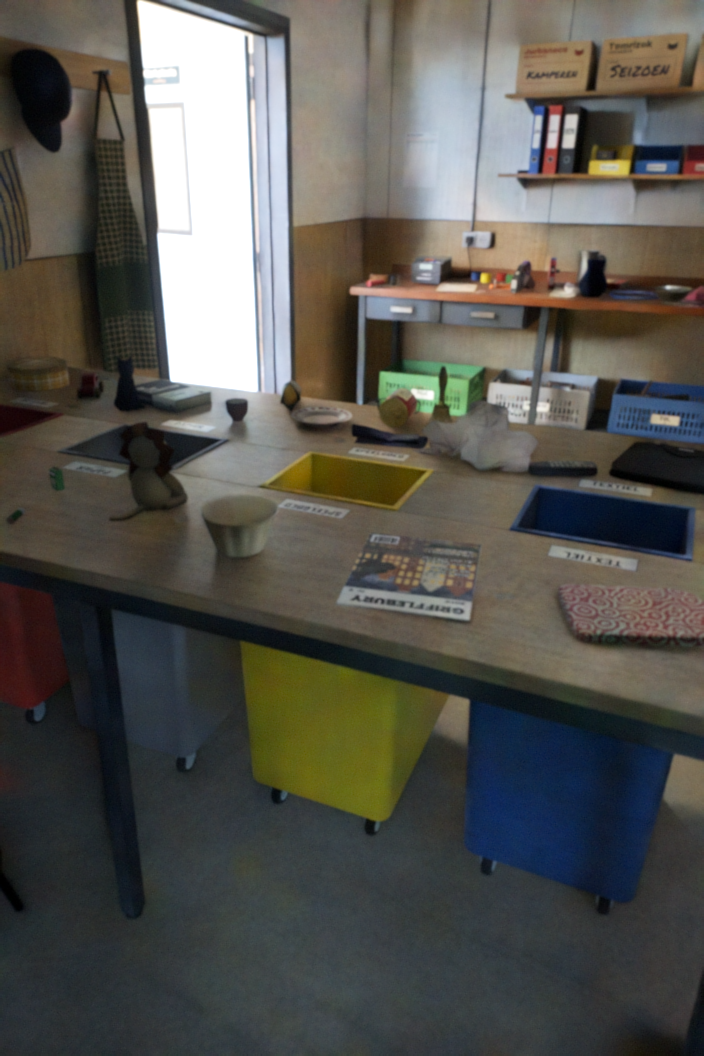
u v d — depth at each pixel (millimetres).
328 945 1707
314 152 4288
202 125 4102
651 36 3893
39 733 2332
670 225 4424
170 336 4740
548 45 4071
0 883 1694
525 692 1133
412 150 4809
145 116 2977
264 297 4332
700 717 1009
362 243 5107
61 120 2464
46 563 1388
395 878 1866
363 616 1219
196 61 3991
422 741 2087
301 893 1826
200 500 1646
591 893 1835
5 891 1716
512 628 1193
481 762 1683
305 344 4587
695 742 1058
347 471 1899
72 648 2074
